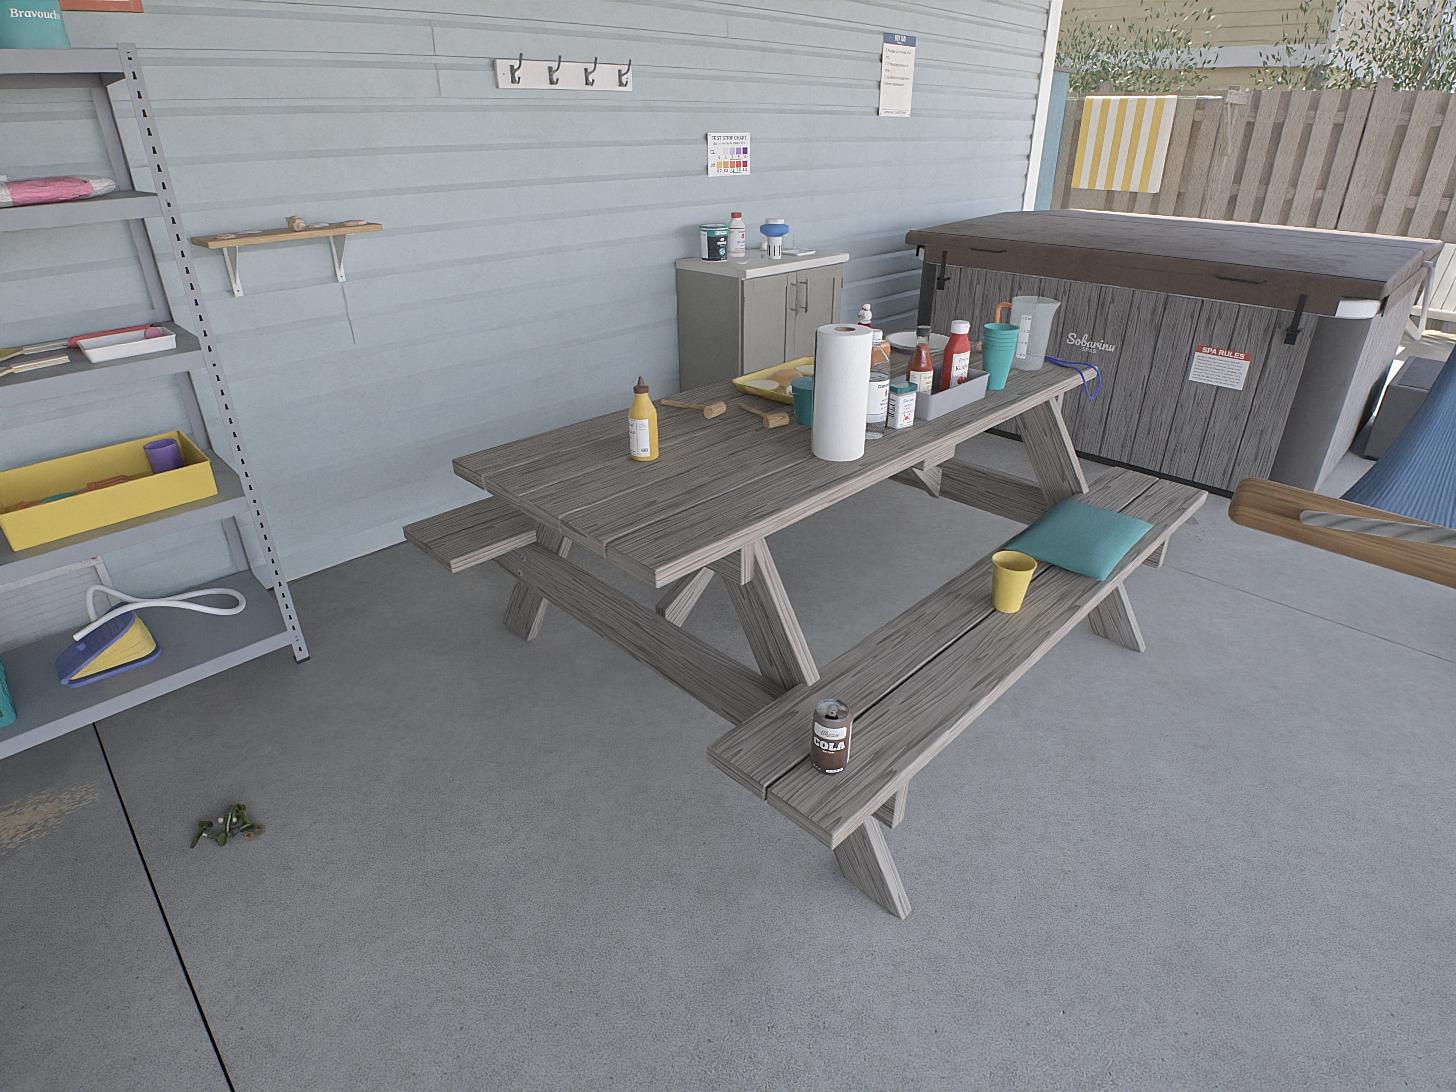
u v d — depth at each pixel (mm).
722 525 1467
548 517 1536
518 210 2929
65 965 1463
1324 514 304
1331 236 3760
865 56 3980
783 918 1573
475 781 1917
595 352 3391
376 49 2411
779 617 1526
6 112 1873
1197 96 6146
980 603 1793
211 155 2215
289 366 2552
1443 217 5859
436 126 2620
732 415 2031
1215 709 2120
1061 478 2361
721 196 3619
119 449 2184
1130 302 3358
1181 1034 1342
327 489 2766
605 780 1919
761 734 1412
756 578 1537
